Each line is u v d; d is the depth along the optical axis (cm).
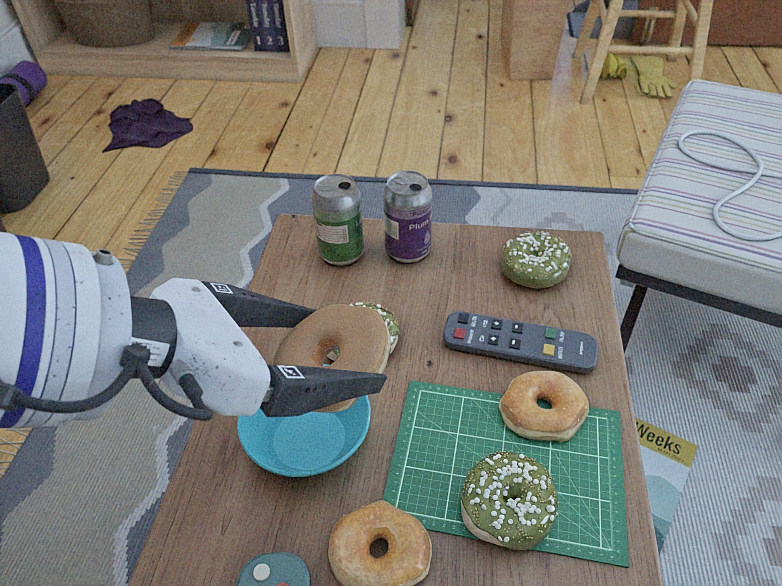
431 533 61.9
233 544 61.8
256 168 187.5
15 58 224.4
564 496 63.9
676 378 128.1
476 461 64.0
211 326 38.4
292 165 188.0
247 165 188.7
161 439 121.6
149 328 35.7
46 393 30.3
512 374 75.3
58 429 124.0
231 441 70.0
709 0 184.8
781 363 129.9
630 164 182.9
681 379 127.9
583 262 88.8
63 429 123.9
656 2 226.2
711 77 218.5
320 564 60.1
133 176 186.5
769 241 95.8
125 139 198.0
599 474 65.5
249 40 230.0
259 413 68.9
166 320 36.6
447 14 264.3
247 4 211.9
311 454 67.9
